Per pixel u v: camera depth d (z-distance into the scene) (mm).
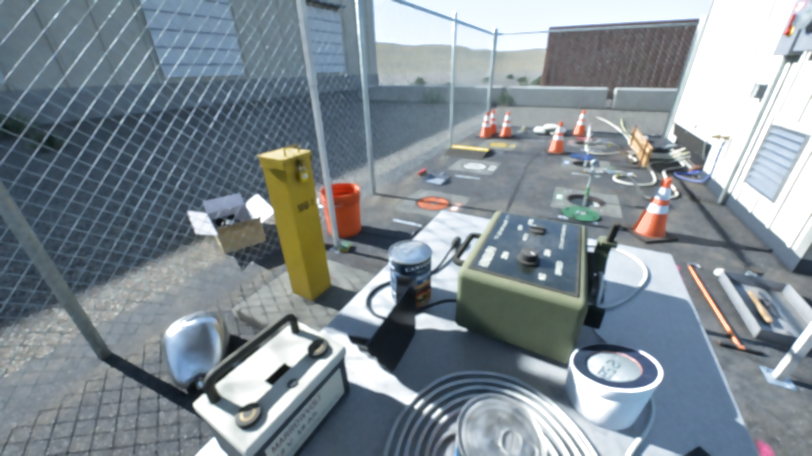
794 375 1281
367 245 2306
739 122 2934
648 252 797
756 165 2527
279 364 397
